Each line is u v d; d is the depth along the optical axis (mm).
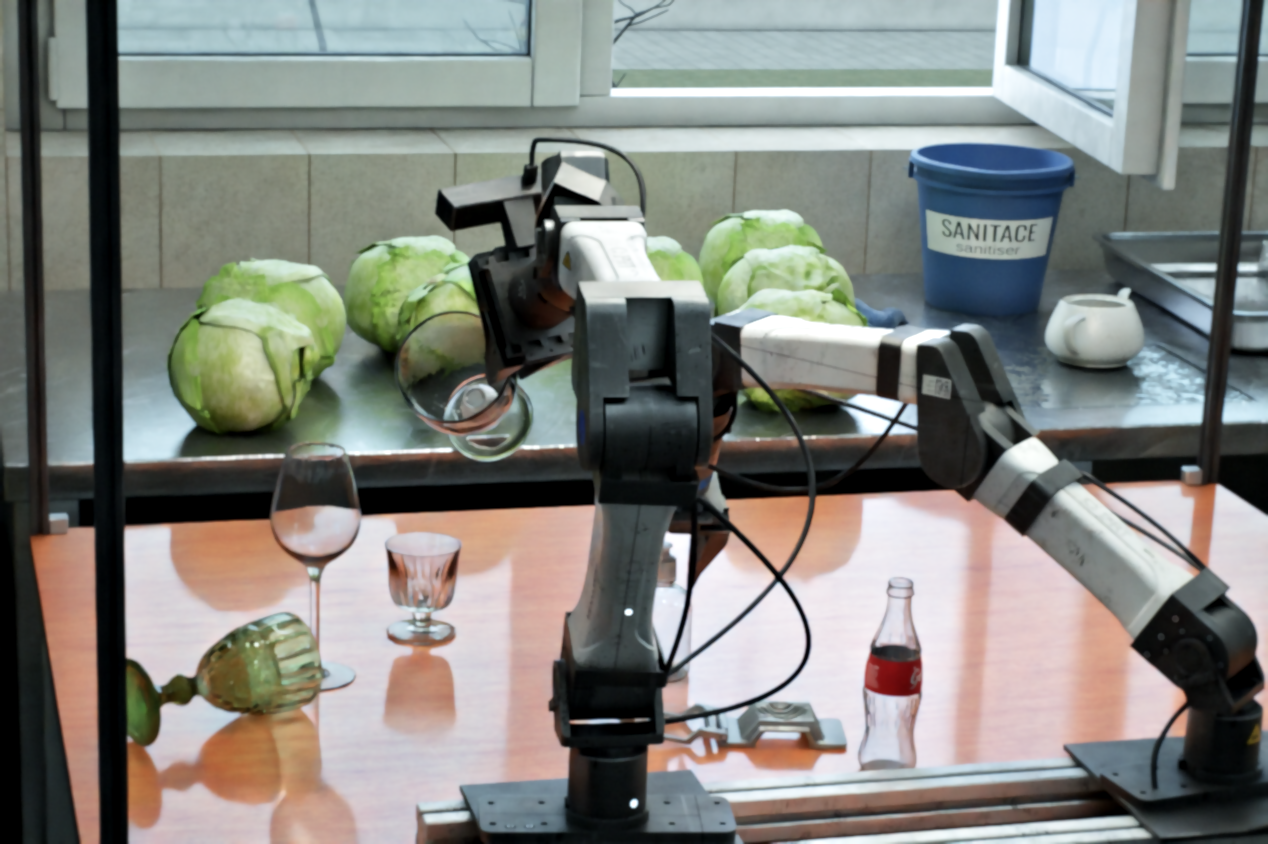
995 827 2232
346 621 2755
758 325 2456
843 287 3628
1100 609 2874
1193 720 2300
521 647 2703
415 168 4066
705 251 3856
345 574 2891
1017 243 3901
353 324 3590
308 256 4063
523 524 3076
